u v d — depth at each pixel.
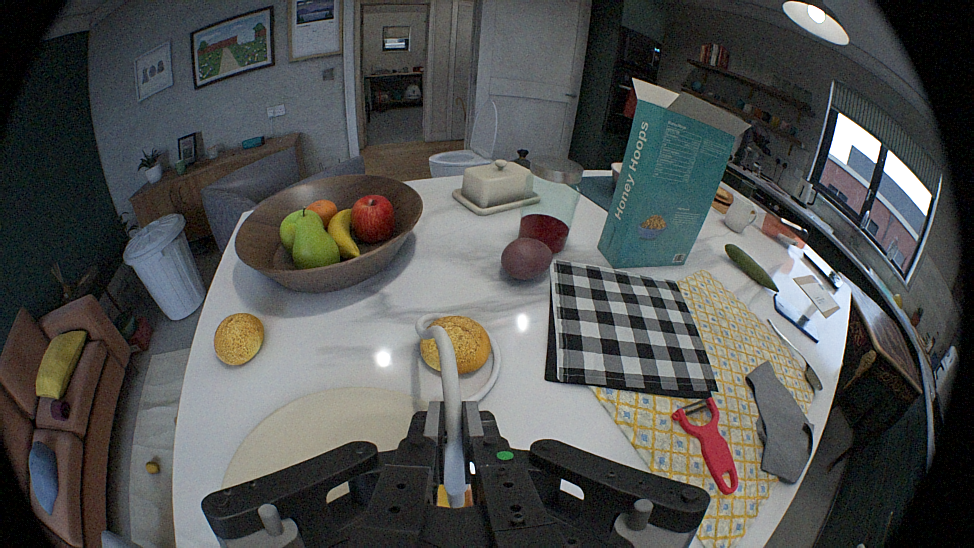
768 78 1.401
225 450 0.213
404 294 0.407
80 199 0.892
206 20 1.037
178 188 1.446
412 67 6.565
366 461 0.079
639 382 0.306
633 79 0.353
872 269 0.859
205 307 0.352
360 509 0.077
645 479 0.063
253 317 0.320
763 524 0.150
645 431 0.264
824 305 0.447
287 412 0.250
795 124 1.342
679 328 0.372
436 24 3.069
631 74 2.011
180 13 0.851
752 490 0.185
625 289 0.435
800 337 0.366
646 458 0.240
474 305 0.399
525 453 0.093
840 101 0.774
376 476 0.080
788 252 0.655
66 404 0.353
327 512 0.064
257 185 1.400
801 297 0.469
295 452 0.222
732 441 0.239
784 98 1.264
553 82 2.286
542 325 0.379
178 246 1.243
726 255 0.567
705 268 0.512
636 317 0.386
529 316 0.390
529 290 0.428
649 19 1.693
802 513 0.566
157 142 1.399
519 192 0.617
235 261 0.439
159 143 1.415
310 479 0.064
